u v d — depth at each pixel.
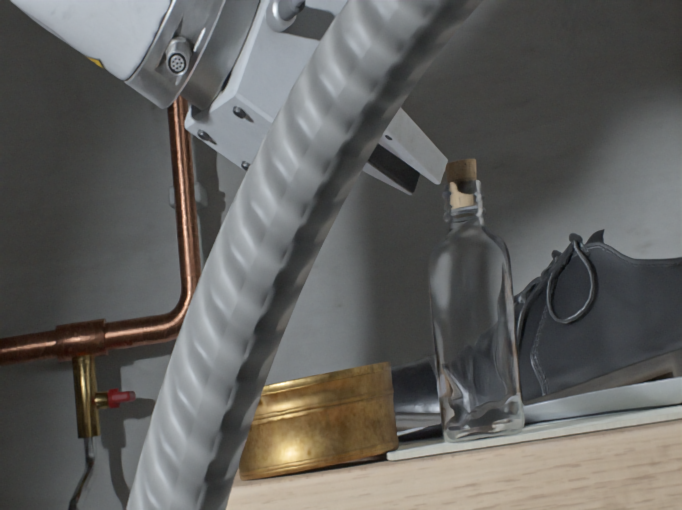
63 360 1.723
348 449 0.798
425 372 1.171
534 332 1.163
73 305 1.789
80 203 1.794
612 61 1.779
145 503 0.563
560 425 0.855
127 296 1.788
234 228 0.568
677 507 0.757
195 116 0.789
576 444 0.761
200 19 0.736
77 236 1.792
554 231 1.773
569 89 1.779
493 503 0.761
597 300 1.168
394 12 0.564
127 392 1.704
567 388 1.155
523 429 0.877
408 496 0.762
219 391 0.562
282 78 0.746
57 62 1.801
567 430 0.793
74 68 1.800
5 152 1.799
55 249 1.793
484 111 1.782
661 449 0.759
